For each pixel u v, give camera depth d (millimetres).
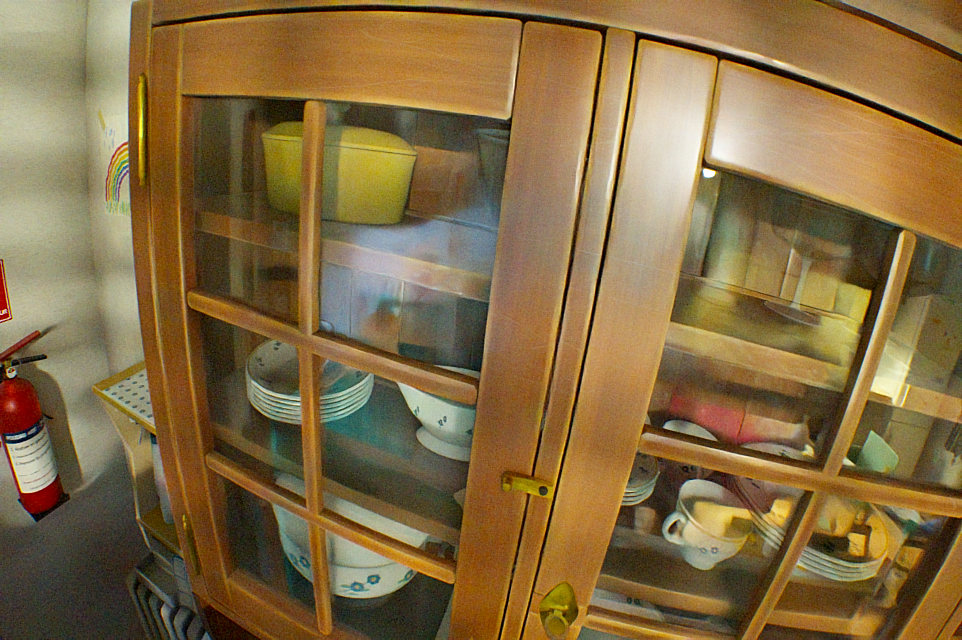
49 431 799
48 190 734
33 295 732
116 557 1020
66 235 800
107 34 718
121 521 1041
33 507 694
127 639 1049
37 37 626
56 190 754
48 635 769
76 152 788
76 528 880
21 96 624
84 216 842
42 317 761
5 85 584
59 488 762
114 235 839
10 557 681
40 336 760
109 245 852
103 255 868
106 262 870
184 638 930
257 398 471
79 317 866
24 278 705
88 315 893
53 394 806
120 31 706
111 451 999
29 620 717
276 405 461
